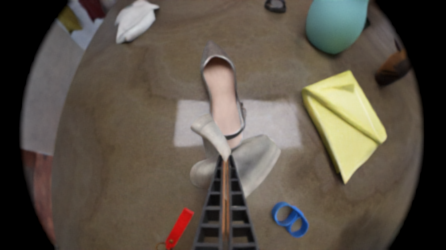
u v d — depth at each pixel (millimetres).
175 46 371
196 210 277
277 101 320
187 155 302
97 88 359
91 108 344
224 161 138
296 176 282
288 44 358
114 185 293
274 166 289
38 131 910
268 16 388
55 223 267
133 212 278
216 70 336
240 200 114
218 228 88
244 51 355
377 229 230
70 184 296
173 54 365
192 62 354
